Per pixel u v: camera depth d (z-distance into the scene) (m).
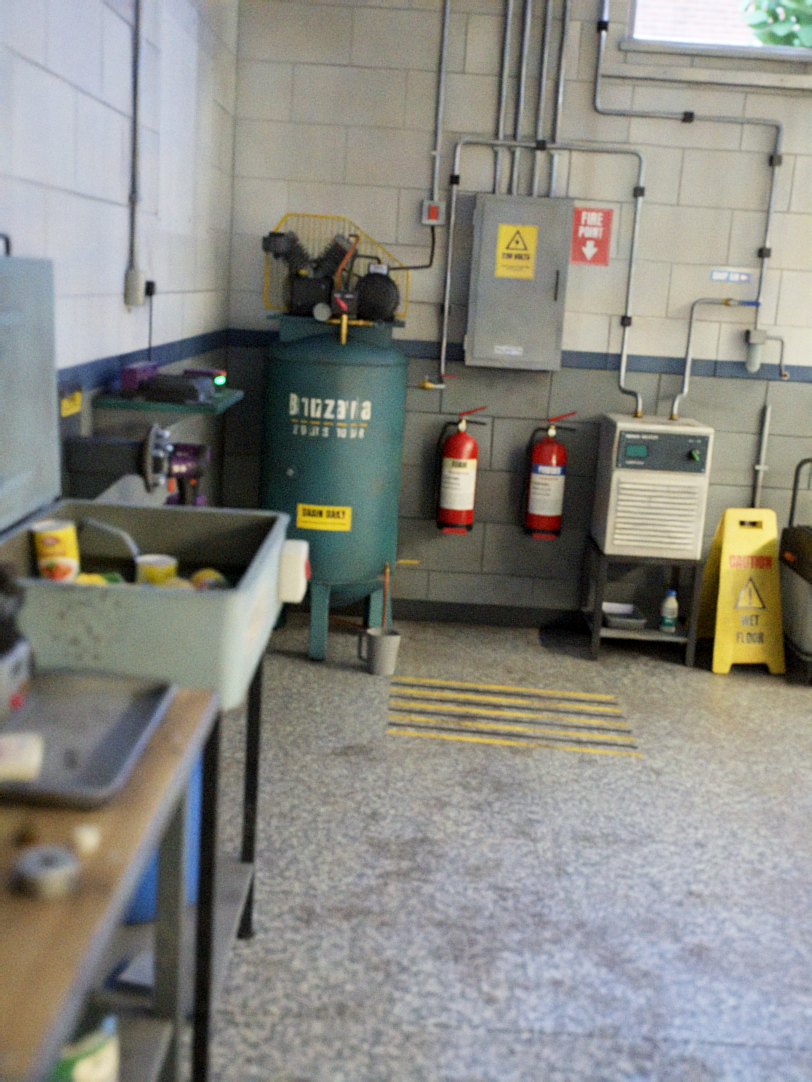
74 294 2.801
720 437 5.188
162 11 3.513
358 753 3.818
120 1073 1.759
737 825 3.471
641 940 2.818
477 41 4.885
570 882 3.073
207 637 1.937
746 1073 2.357
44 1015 1.028
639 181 4.942
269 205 5.020
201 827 2.033
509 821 3.401
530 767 3.795
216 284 4.769
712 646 5.253
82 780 1.484
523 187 4.995
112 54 2.997
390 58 4.902
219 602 1.925
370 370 4.520
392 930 2.792
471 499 5.108
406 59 4.902
